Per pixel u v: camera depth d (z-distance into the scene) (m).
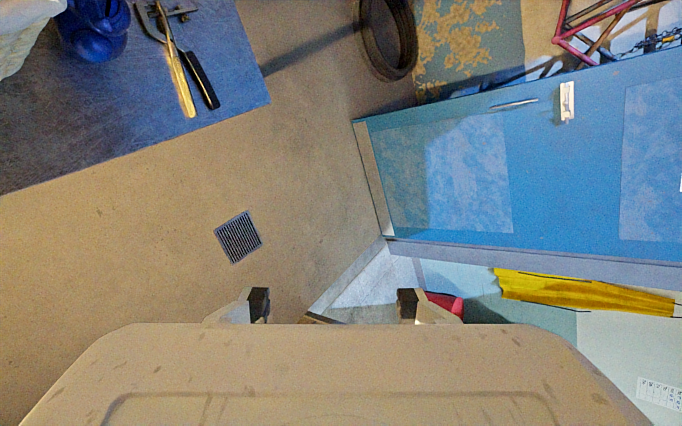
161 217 1.245
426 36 2.469
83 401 0.102
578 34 1.887
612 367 2.148
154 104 0.442
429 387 0.109
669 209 1.306
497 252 1.920
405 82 2.614
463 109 1.616
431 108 1.715
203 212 1.372
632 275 1.539
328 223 1.966
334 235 2.010
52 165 0.365
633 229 1.409
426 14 2.393
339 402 0.106
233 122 1.466
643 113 1.221
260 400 0.106
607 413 0.096
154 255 1.230
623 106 1.246
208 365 0.117
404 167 1.992
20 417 0.972
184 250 1.316
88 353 0.122
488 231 1.841
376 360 0.120
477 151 1.669
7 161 0.339
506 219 1.741
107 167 1.108
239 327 0.138
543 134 1.450
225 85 0.520
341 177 2.045
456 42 2.365
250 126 1.534
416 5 2.404
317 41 1.851
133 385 0.108
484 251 1.972
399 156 1.978
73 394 0.104
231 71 0.527
